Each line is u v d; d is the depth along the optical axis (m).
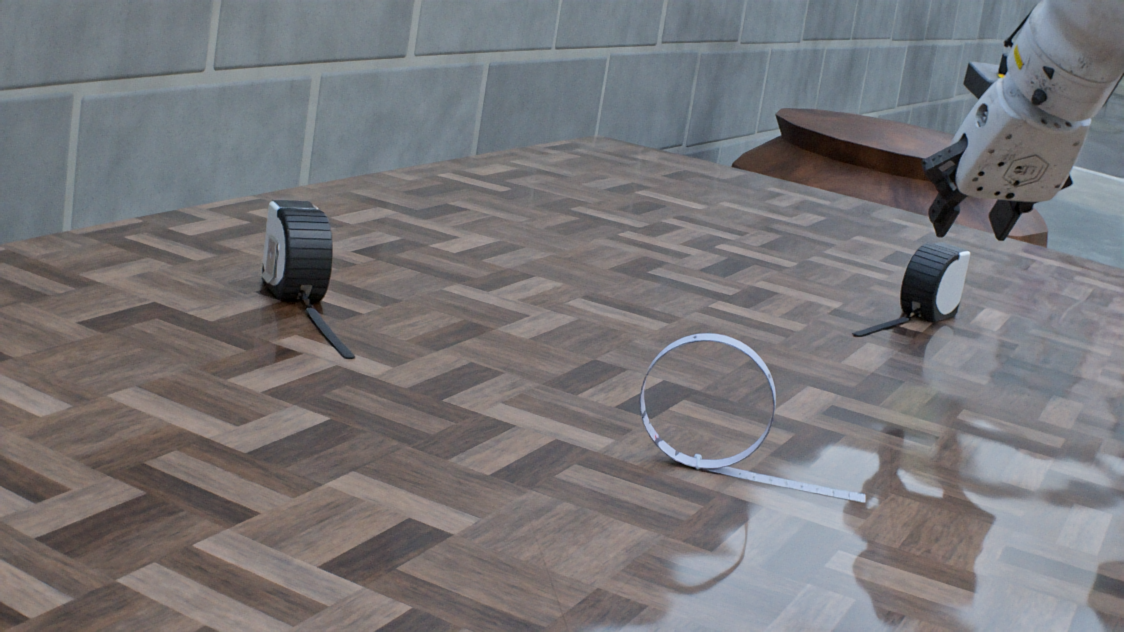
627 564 0.762
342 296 1.144
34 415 0.817
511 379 1.018
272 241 1.110
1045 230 2.538
